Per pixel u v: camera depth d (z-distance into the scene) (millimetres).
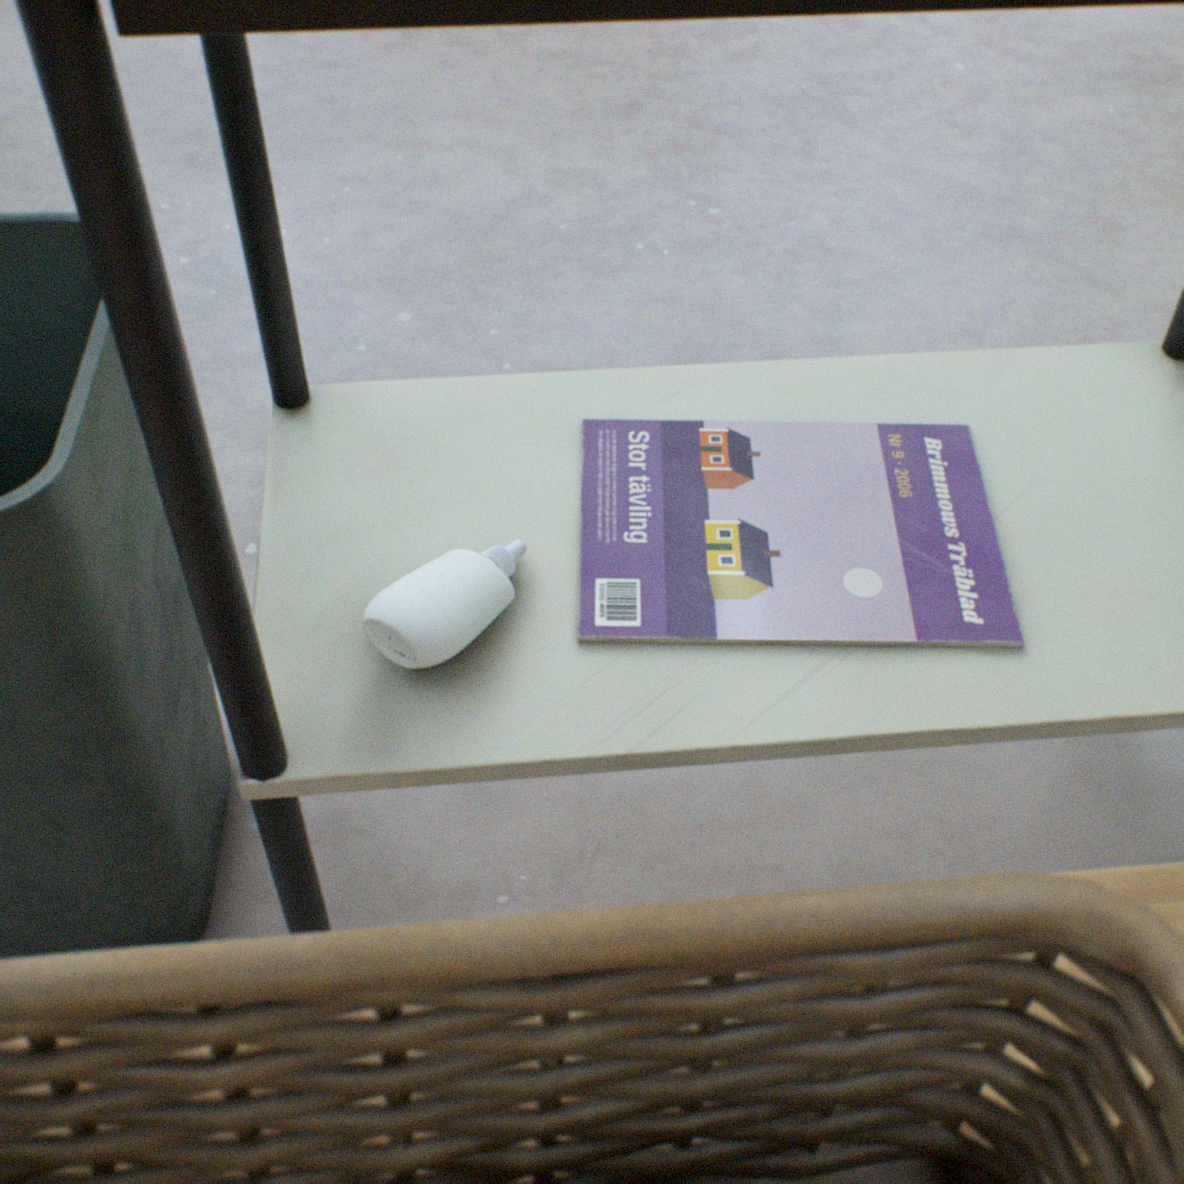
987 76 2022
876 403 1073
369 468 1014
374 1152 330
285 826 872
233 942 285
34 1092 305
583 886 1132
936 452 1031
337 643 905
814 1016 312
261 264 963
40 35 504
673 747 855
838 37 2091
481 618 888
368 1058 313
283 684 882
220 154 1845
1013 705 882
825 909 292
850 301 1659
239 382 1539
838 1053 323
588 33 2084
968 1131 373
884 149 1885
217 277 1666
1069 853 1162
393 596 879
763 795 1194
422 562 953
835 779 1206
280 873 909
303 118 1909
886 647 911
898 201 1802
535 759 847
